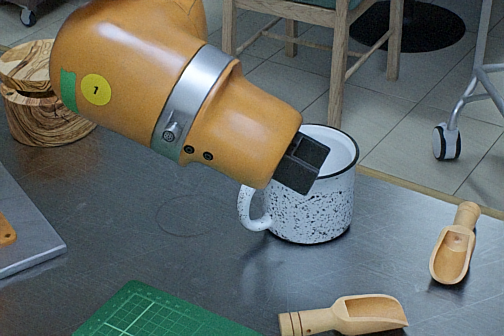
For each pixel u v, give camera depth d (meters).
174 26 0.547
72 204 0.846
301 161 0.533
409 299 0.726
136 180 0.878
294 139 0.550
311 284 0.743
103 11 0.528
